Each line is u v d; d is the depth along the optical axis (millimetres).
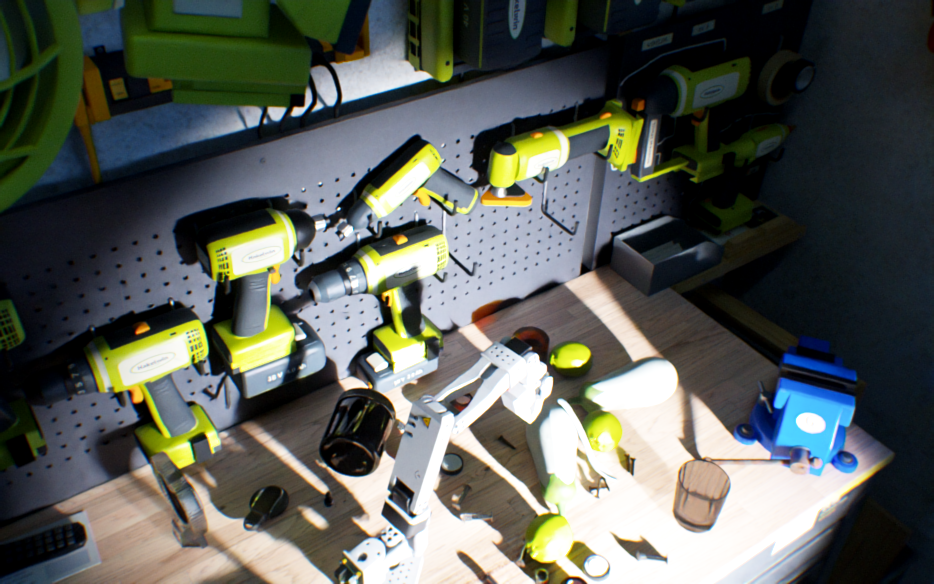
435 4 1153
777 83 1741
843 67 1674
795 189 1858
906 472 1870
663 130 1613
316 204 1250
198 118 1127
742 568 1280
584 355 1460
